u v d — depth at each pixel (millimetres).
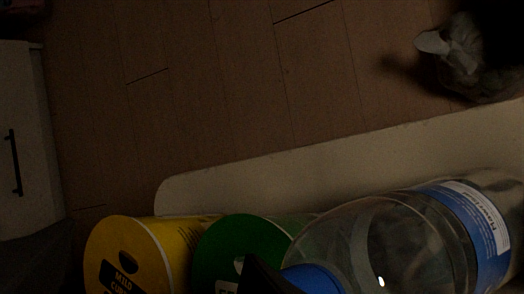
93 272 461
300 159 462
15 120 1853
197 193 535
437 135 391
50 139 1975
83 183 1895
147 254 419
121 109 1752
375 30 1218
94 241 457
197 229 459
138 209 1731
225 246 371
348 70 1264
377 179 421
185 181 544
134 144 1724
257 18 1410
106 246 448
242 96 1454
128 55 1716
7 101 1845
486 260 268
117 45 1745
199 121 1552
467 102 1109
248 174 496
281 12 1365
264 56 1404
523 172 359
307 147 457
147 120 1682
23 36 2065
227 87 1483
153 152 1674
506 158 364
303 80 1338
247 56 1437
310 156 456
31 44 1964
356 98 1256
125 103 1738
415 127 400
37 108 1916
